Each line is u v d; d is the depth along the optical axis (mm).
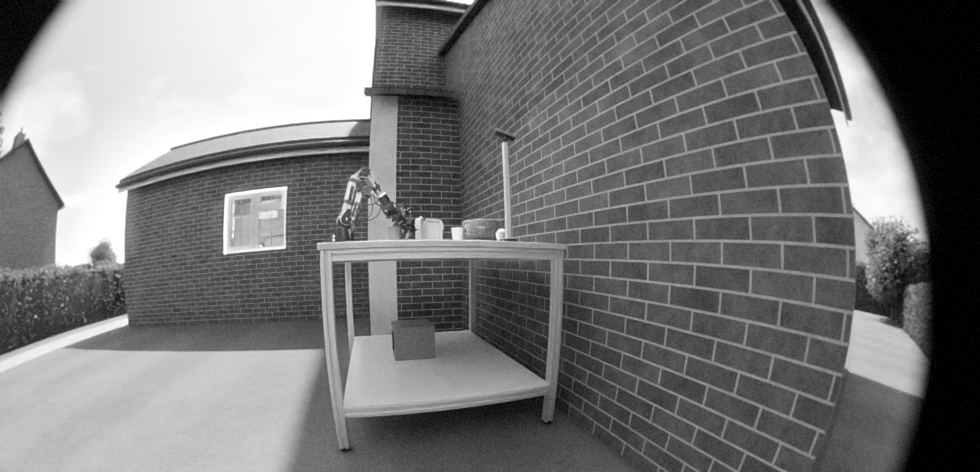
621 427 1139
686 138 712
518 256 1320
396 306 3357
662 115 783
